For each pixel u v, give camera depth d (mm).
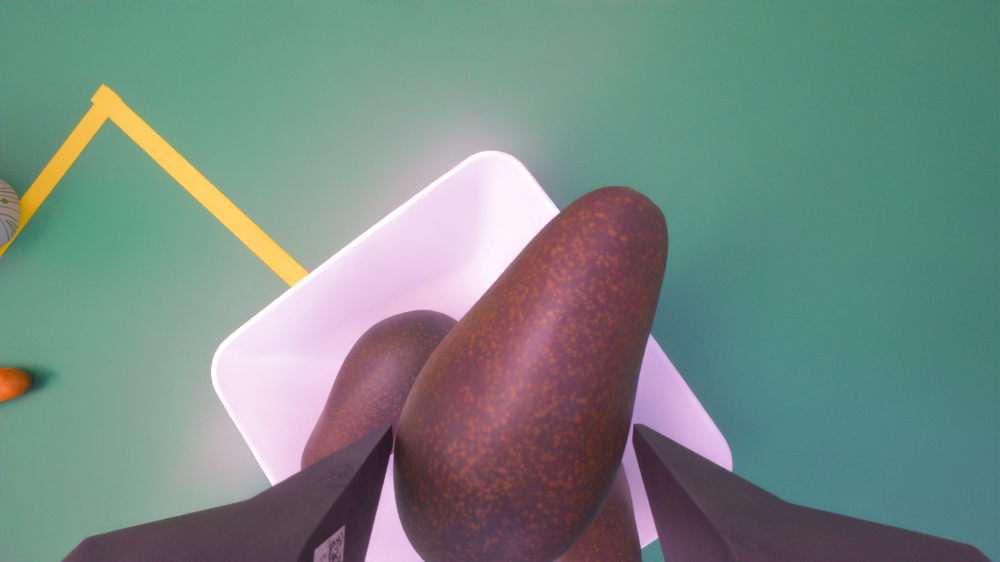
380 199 296
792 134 267
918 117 259
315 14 304
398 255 257
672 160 274
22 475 323
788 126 267
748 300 267
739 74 271
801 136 266
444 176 240
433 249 262
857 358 260
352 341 279
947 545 71
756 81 270
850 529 75
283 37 306
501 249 268
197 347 309
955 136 256
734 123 271
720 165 271
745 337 267
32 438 322
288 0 306
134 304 315
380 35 298
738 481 92
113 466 314
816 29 266
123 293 316
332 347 278
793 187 266
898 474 256
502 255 269
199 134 312
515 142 286
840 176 263
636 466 245
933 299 256
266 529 78
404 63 296
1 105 332
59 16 327
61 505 319
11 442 324
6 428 325
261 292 304
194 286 310
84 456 317
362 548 102
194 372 309
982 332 252
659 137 276
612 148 279
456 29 292
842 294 261
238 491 303
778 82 268
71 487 318
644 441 116
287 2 306
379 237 247
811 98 266
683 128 274
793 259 265
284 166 304
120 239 318
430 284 274
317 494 90
